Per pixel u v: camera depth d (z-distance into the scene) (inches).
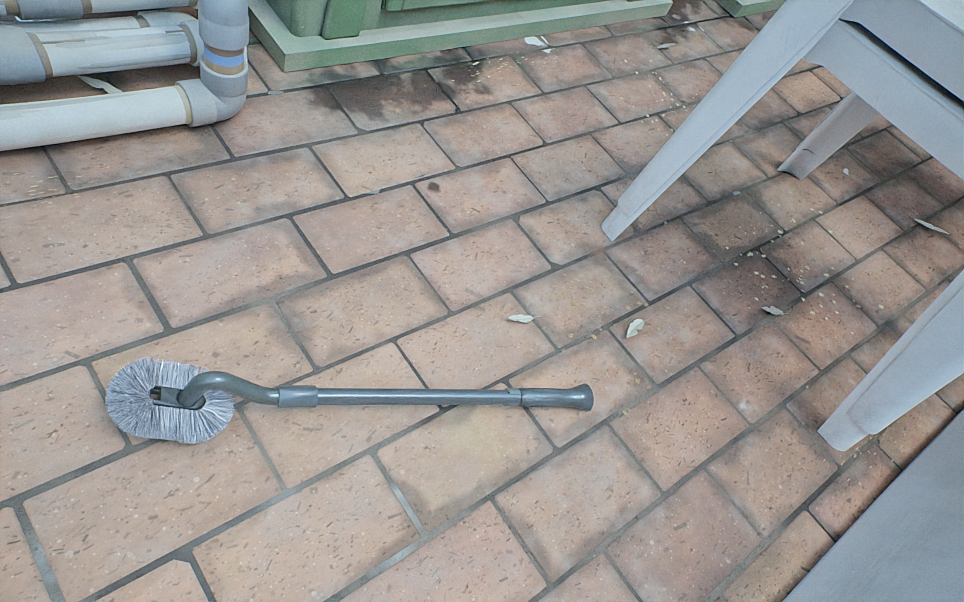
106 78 38.96
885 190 60.05
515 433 33.88
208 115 37.70
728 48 66.66
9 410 27.30
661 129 54.59
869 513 37.16
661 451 36.16
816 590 32.67
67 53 34.97
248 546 27.09
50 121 33.33
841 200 56.87
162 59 37.99
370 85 46.04
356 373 32.98
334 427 31.02
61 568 24.84
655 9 64.44
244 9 34.56
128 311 31.21
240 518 27.63
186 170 36.98
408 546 29.10
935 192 62.56
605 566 31.37
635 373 38.66
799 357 44.00
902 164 63.84
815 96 66.50
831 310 47.87
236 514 27.64
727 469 36.85
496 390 33.28
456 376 34.71
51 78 37.59
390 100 45.82
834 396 42.87
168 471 27.76
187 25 38.64
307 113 42.51
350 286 35.87
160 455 28.02
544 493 32.47
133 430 26.45
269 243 35.84
